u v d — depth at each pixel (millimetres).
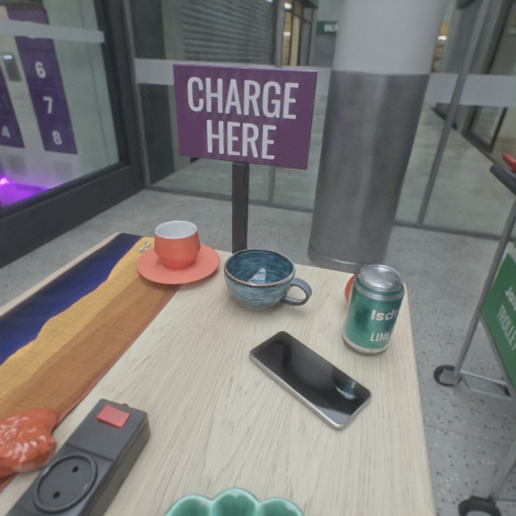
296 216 3331
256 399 417
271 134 541
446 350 1847
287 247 2784
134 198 3584
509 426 1470
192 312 554
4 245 2356
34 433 339
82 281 613
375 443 374
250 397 420
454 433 1432
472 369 1738
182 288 609
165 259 609
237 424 388
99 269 649
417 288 2347
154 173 3964
